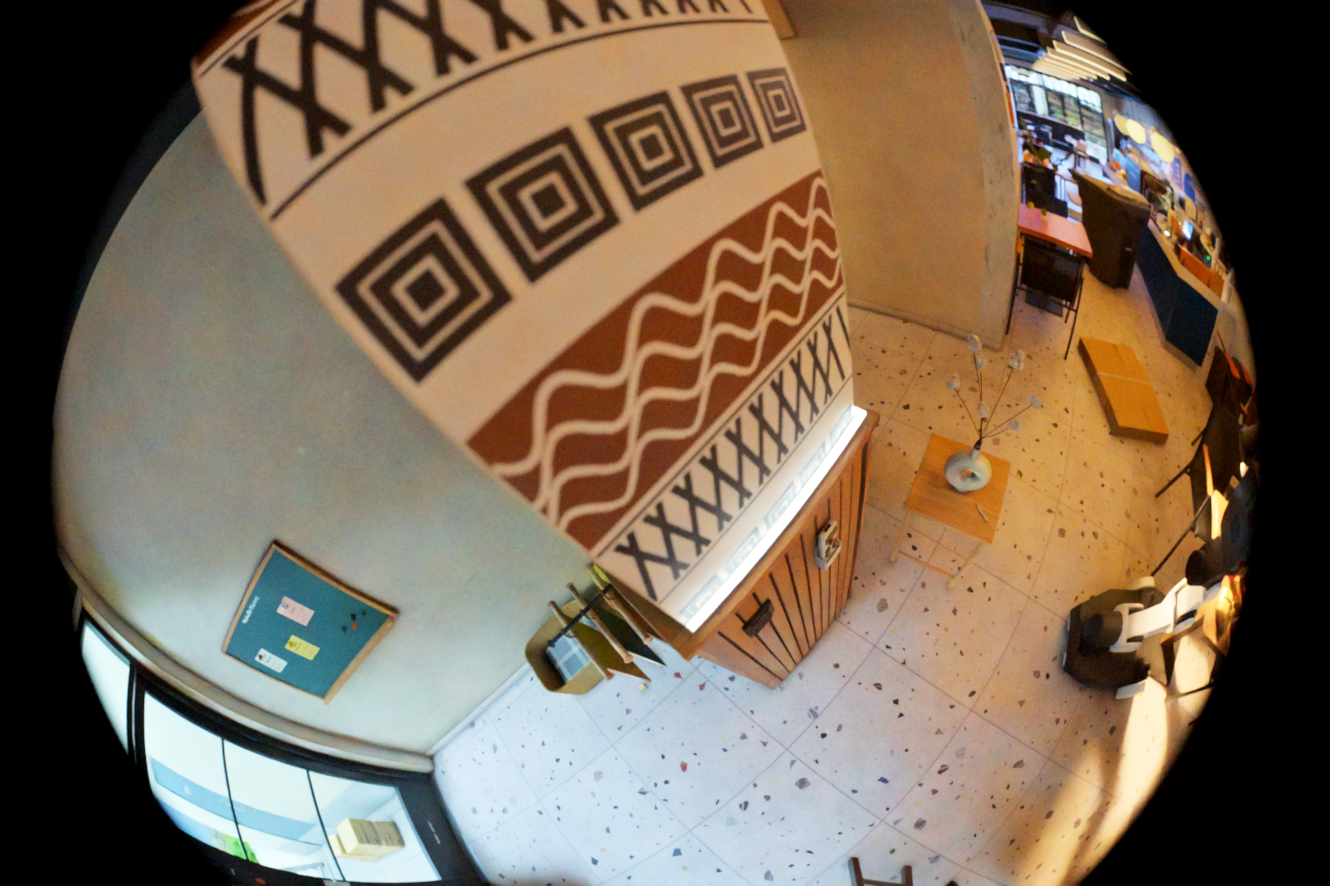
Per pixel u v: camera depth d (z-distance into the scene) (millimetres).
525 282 227
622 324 288
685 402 368
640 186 243
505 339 236
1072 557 1023
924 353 2188
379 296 172
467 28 109
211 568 654
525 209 204
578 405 294
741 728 1375
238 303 559
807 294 427
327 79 77
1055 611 954
